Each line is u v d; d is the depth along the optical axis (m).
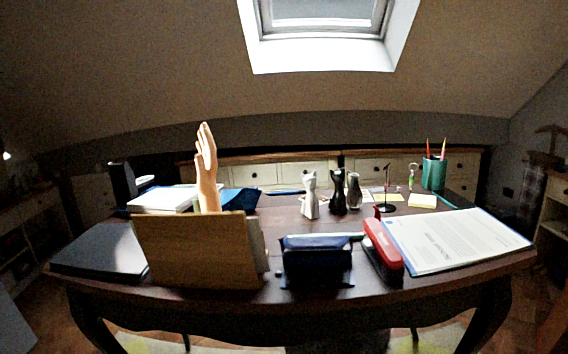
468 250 0.406
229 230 0.309
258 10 1.236
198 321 0.375
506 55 1.229
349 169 1.938
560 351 0.572
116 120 1.424
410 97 1.689
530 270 1.398
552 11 0.811
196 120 1.670
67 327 0.741
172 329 0.378
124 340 0.849
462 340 0.526
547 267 1.378
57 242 1.414
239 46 1.128
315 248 0.321
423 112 1.867
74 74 0.875
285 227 0.545
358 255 0.433
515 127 1.906
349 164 1.926
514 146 1.952
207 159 0.430
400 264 0.342
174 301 0.299
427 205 0.626
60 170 1.545
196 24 0.929
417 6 0.974
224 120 1.707
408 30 1.129
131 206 0.547
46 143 1.326
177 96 1.383
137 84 1.176
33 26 0.412
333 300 0.324
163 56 1.050
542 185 1.436
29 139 1.152
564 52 1.082
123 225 0.480
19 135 1.026
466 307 0.446
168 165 2.371
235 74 1.318
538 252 1.404
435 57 1.308
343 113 1.803
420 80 1.514
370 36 1.515
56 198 1.404
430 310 0.428
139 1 0.689
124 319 0.362
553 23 0.889
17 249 0.803
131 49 0.923
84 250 0.346
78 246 0.355
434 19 1.040
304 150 1.890
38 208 1.140
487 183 2.420
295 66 1.378
